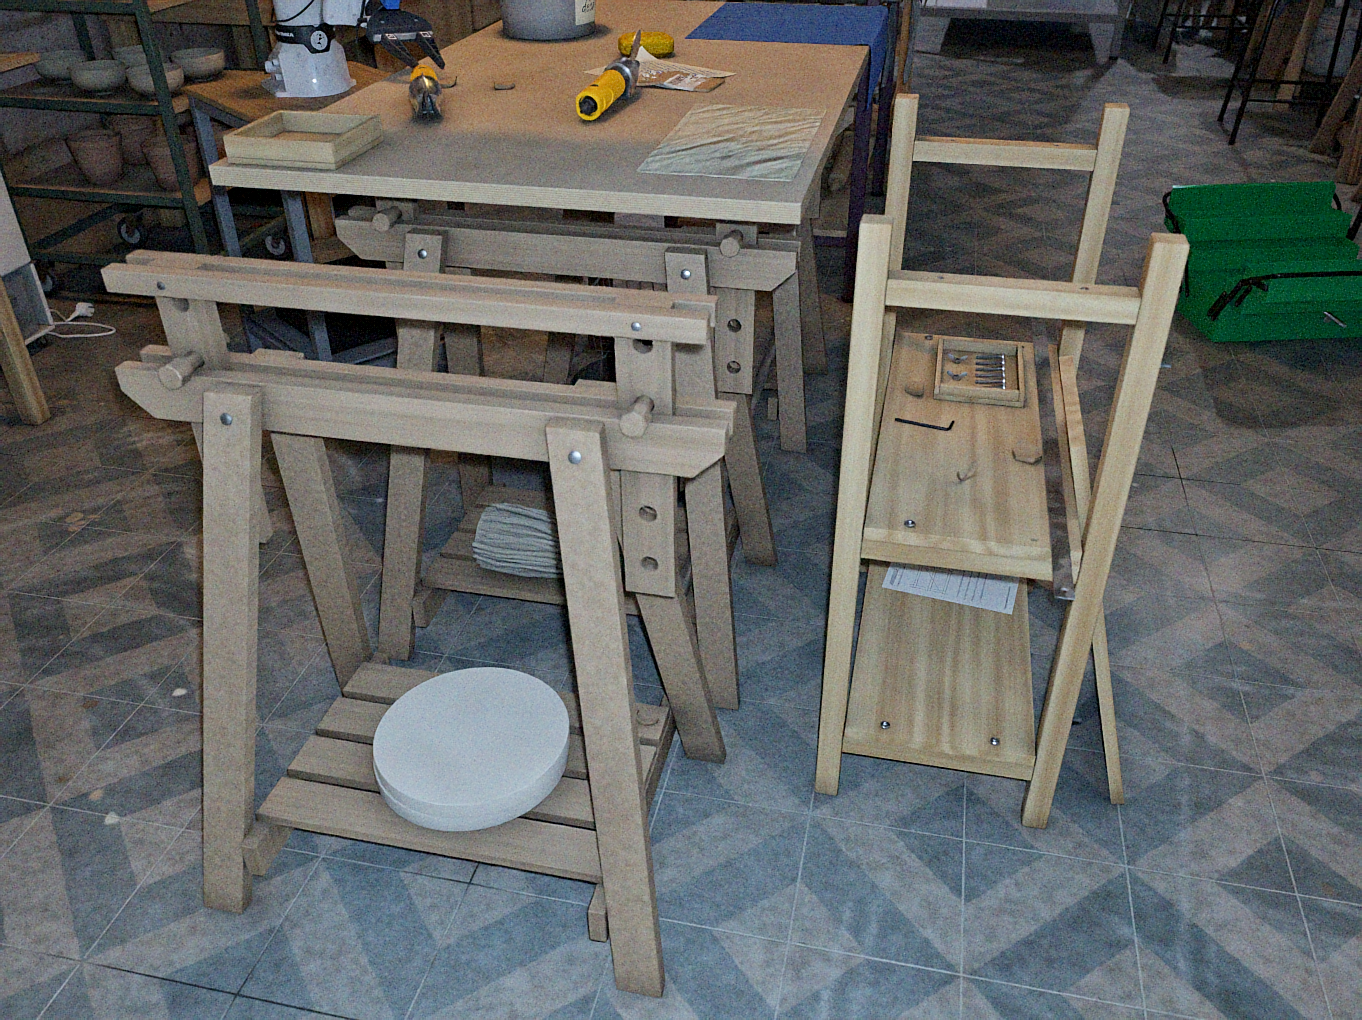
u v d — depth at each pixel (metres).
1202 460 2.449
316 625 1.986
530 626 1.980
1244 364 2.848
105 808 1.634
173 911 1.484
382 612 1.880
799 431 2.470
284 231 3.470
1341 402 2.673
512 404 1.179
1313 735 1.745
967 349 1.786
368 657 1.717
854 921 1.465
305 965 1.415
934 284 1.201
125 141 3.231
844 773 1.683
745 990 1.382
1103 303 1.173
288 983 1.394
